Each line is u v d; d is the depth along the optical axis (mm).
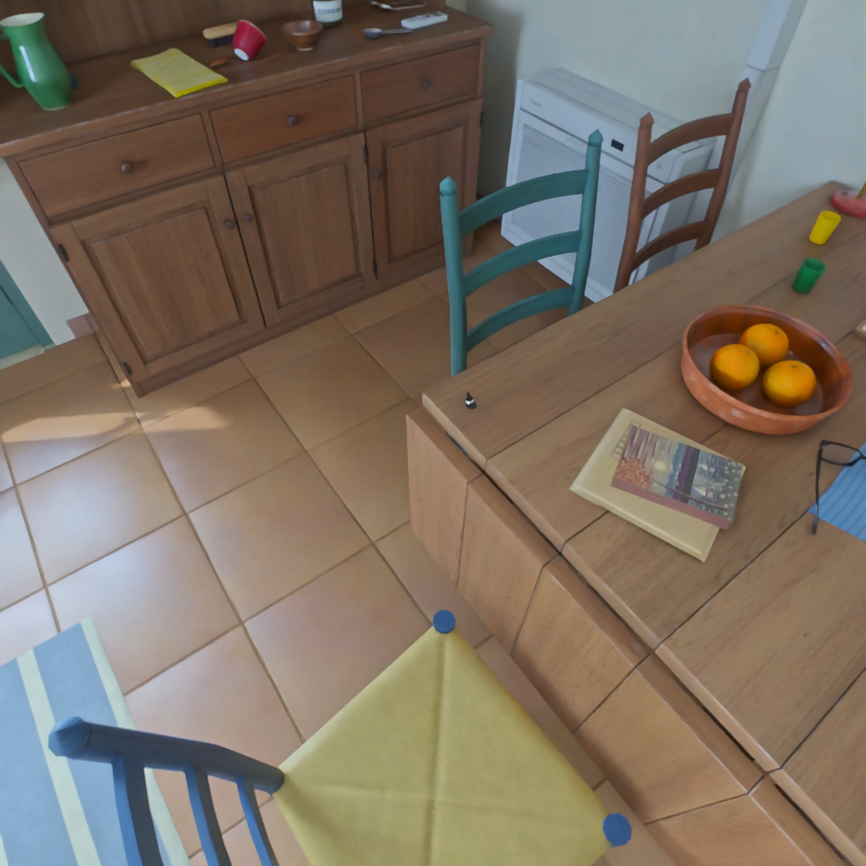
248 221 1735
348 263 2111
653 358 1024
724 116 1361
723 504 797
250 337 2090
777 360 963
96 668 1396
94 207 1501
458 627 1479
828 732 639
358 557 1600
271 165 1693
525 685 1390
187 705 1351
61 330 2106
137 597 1518
